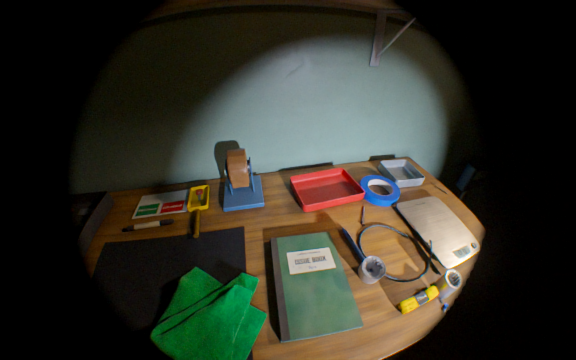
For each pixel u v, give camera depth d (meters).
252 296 0.352
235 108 0.527
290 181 0.602
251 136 0.589
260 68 0.473
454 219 0.462
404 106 0.612
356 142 0.673
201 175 0.645
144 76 0.427
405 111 0.625
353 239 0.454
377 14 0.419
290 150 0.646
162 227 0.490
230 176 0.484
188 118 0.518
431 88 0.581
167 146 0.557
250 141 0.599
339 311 0.317
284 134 0.604
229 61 0.449
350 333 0.298
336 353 0.274
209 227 0.491
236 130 0.568
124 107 0.460
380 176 0.612
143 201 0.565
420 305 0.314
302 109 0.563
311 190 0.594
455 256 0.375
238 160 0.481
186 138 0.554
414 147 0.739
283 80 0.502
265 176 0.663
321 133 0.626
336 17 0.421
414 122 0.660
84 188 0.580
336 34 0.447
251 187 0.593
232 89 0.493
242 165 0.481
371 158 0.734
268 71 0.481
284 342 0.292
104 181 0.583
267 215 0.521
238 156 0.484
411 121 0.656
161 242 0.451
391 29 0.450
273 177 0.658
